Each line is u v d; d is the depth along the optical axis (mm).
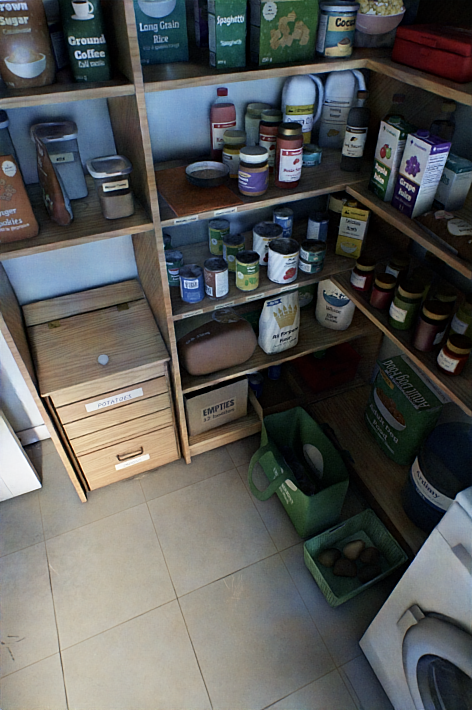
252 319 1953
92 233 1151
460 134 1359
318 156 1437
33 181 1378
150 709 1370
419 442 1710
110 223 1189
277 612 1560
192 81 1010
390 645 1252
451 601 923
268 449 1703
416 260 1646
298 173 1309
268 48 1068
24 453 1754
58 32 1019
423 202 1180
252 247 1713
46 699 1388
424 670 1053
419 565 997
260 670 1440
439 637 925
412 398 1627
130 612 1561
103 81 984
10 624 1535
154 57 1082
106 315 1607
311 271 1579
